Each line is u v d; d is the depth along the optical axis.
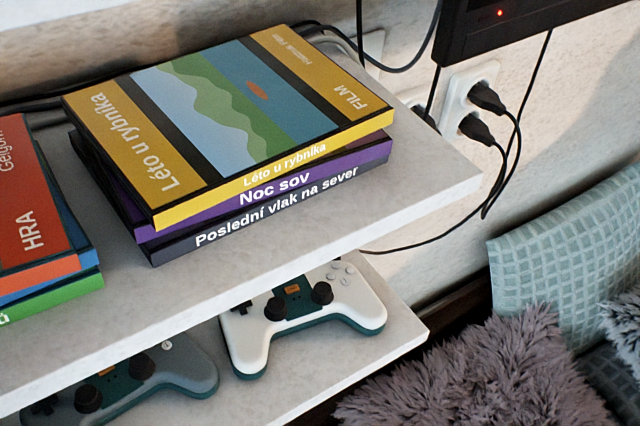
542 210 1.295
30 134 0.409
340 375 0.592
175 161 0.400
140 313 0.371
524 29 0.618
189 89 0.453
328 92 0.462
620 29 0.985
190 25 0.546
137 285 0.385
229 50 0.491
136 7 0.507
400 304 0.653
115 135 0.413
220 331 0.616
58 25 0.481
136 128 0.420
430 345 1.326
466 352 1.219
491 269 1.196
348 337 0.621
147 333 0.367
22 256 0.341
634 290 1.251
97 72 0.525
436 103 0.832
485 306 1.364
